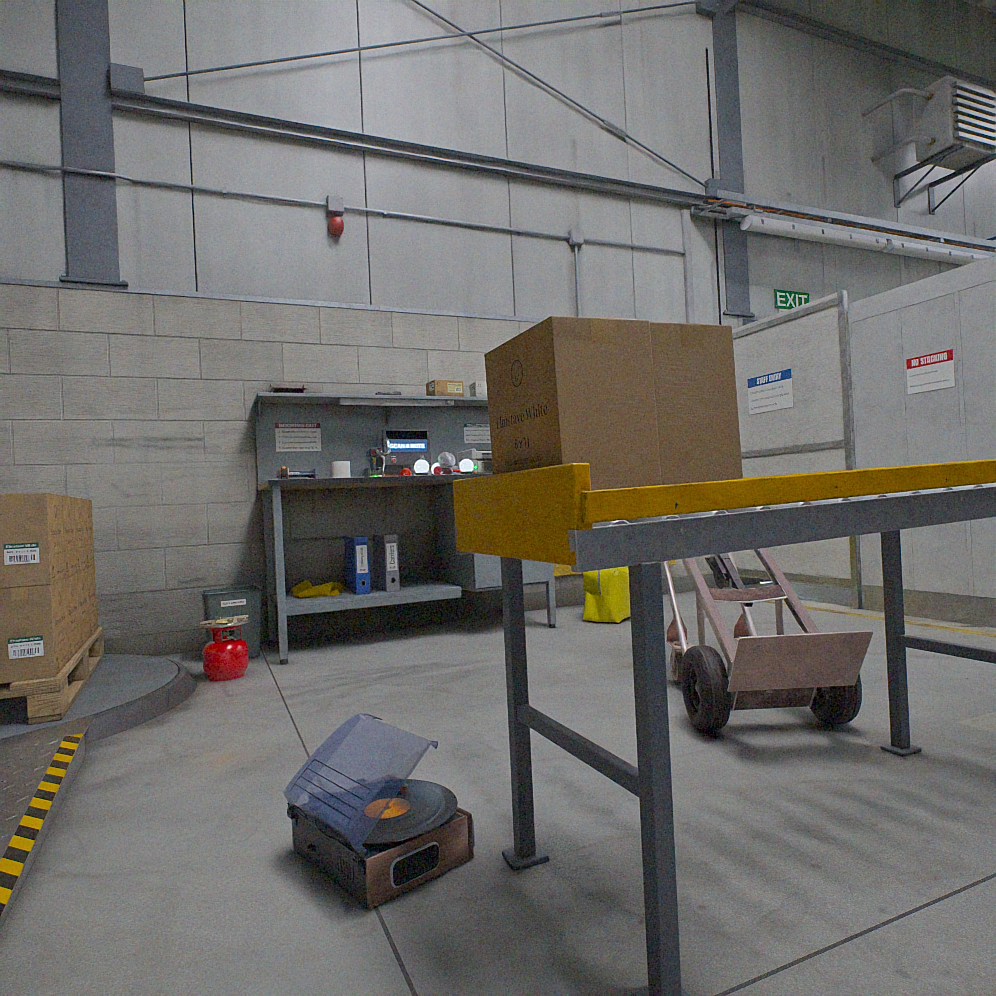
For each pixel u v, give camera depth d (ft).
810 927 3.775
